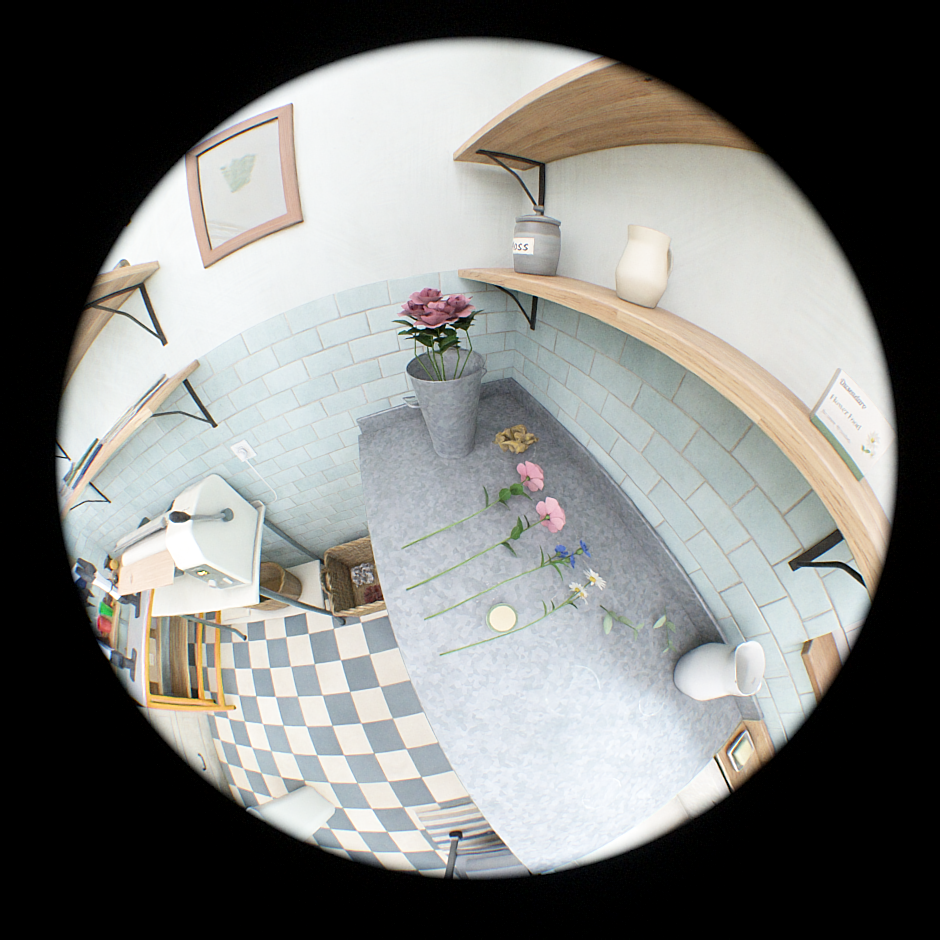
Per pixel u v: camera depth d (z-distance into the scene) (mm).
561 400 697
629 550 502
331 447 805
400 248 459
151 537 317
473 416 627
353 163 230
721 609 280
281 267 348
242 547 562
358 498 1061
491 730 259
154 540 316
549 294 297
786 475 160
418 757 556
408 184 328
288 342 492
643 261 197
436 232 458
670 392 352
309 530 1059
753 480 223
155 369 252
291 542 929
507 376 927
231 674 610
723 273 162
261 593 569
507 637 395
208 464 549
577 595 434
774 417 91
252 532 651
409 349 690
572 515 583
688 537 376
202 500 430
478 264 569
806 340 84
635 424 464
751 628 193
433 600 451
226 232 189
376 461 723
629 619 388
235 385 471
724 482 281
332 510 1036
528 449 745
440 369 649
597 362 508
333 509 1035
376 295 527
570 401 659
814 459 59
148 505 409
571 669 335
